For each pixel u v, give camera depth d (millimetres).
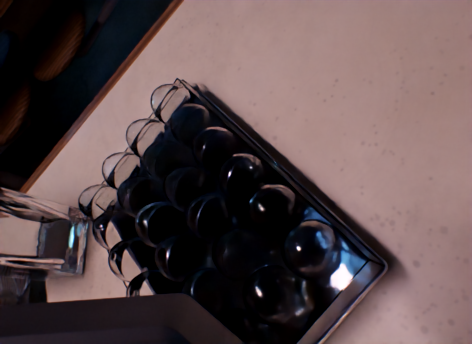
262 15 542
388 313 353
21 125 1602
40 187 736
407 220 366
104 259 582
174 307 96
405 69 408
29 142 2431
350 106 431
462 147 358
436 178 362
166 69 626
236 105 523
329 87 452
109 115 677
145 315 92
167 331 84
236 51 551
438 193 358
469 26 384
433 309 335
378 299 361
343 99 438
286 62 496
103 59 2223
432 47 398
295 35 500
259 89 508
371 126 411
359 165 406
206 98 545
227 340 100
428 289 341
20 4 3139
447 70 384
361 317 365
